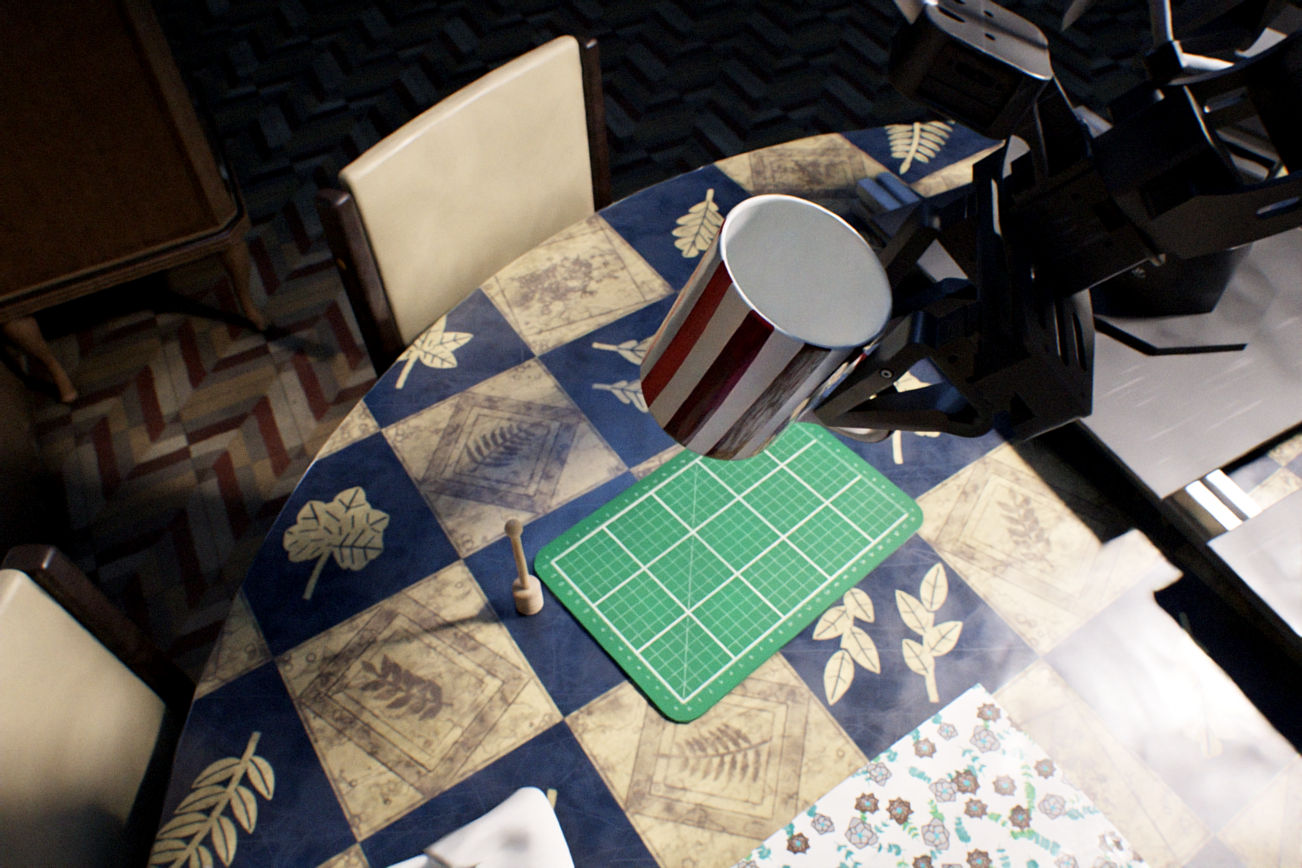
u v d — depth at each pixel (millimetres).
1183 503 725
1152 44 422
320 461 792
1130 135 312
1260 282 845
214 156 1669
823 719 648
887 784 618
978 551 732
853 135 1085
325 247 2121
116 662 627
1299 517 693
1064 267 346
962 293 420
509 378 850
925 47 295
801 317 453
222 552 1615
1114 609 699
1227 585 710
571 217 1030
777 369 383
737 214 392
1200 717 644
